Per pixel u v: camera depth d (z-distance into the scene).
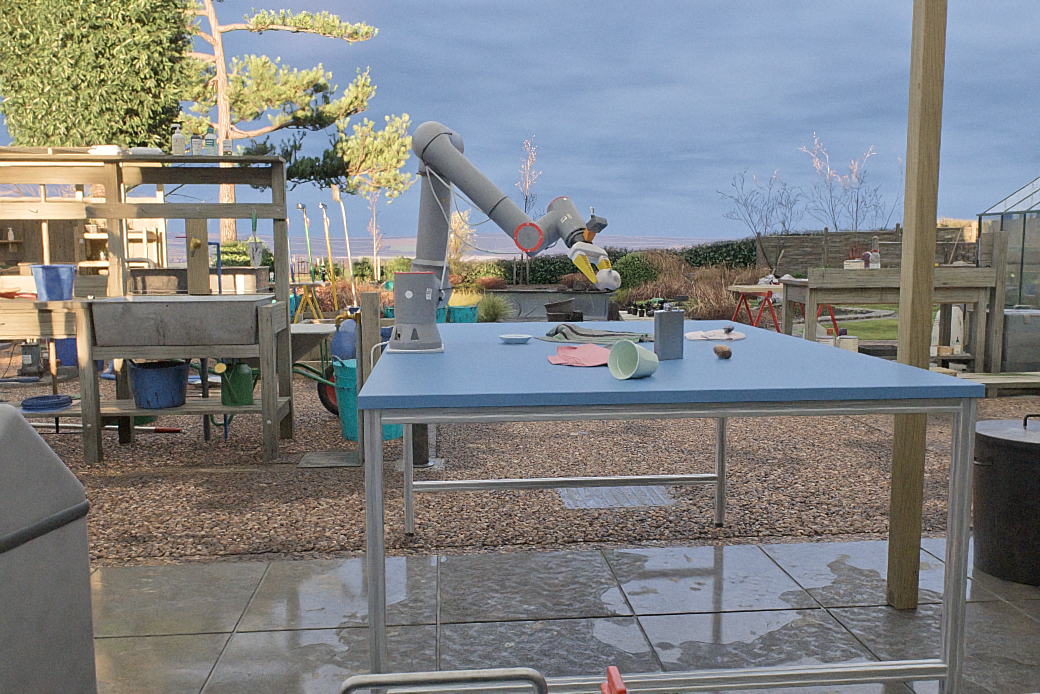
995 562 2.999
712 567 3.105
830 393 1.817
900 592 2.735
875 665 1.929
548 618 2.684
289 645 2.507
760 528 3.534
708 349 2.500
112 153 4.917
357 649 2.480
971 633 2.568
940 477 4.310
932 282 2.630
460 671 0.623
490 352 2.445
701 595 2.855
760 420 5.745
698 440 5.154
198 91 26.244
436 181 2.537
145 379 4.756
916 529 2.716
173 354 4.631
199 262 5.048
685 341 2.717
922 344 2.650
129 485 4.211
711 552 3.258
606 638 2.544
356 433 5.146
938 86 2.564
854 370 2.063
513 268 27.901
